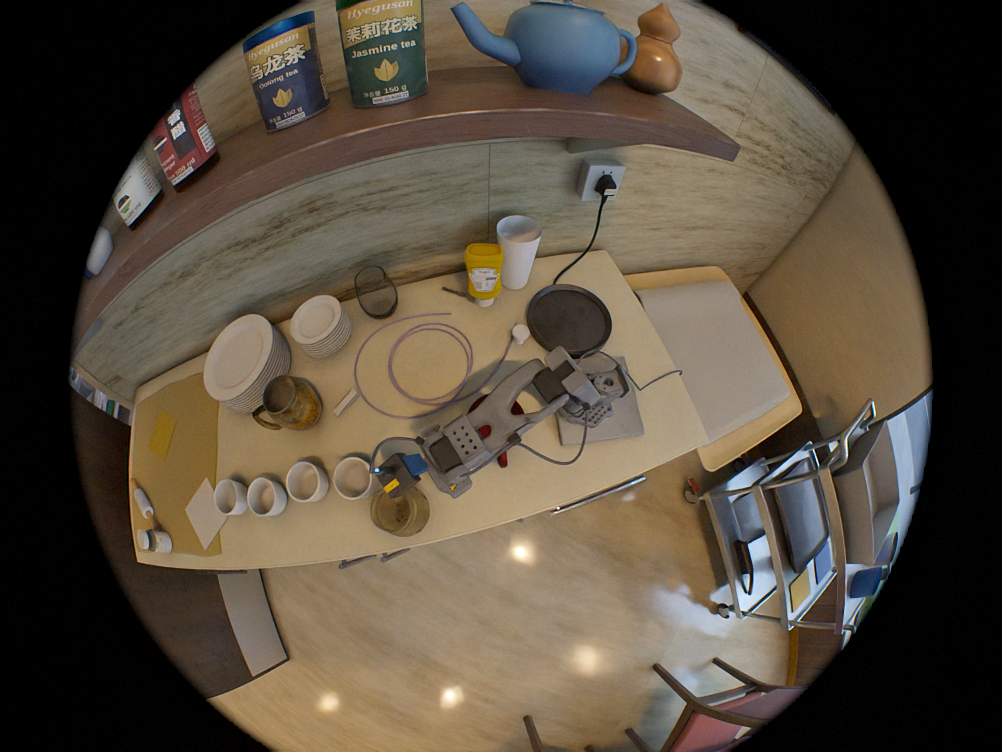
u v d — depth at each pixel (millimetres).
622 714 866
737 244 855
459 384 569
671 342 755
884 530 358
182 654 323
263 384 489
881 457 508
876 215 383
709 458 636
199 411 510
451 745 782
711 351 756
